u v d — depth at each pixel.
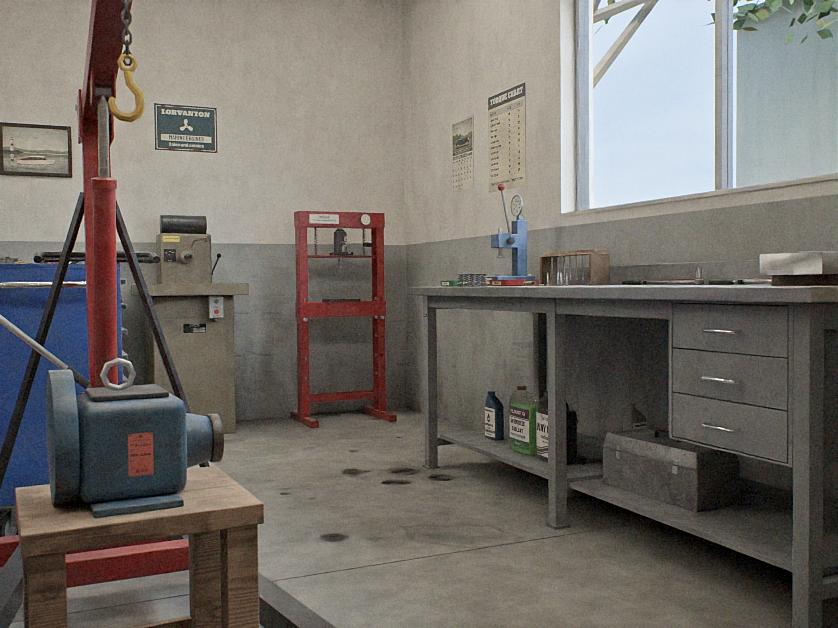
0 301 2.900
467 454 4.479
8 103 5.072
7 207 5.085
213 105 5.570
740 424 2.271
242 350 5.693
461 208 5.311
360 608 2.368
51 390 1.536
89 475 1.543
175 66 5.464
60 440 1.493
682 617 2.282
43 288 2.895
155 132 5.421
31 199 5.137
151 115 5.411
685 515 2.666
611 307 2.779
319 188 5.884
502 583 2.553
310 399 5.524
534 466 3.397
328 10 5.876
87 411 1.542
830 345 2.161
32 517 1.519
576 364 4.199
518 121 4.647
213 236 5.593
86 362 3.019
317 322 5.905
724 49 3.382
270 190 5.742
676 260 3.518
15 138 5.084
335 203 5.935
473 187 5.151
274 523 3.221
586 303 2.907
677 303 2.519
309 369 5.890
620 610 2.335
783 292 2.055
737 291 2.192
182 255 5.276
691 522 2.588
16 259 3.330
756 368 2.216
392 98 6.091
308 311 5.498
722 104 3.386
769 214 3.062
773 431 2.169
